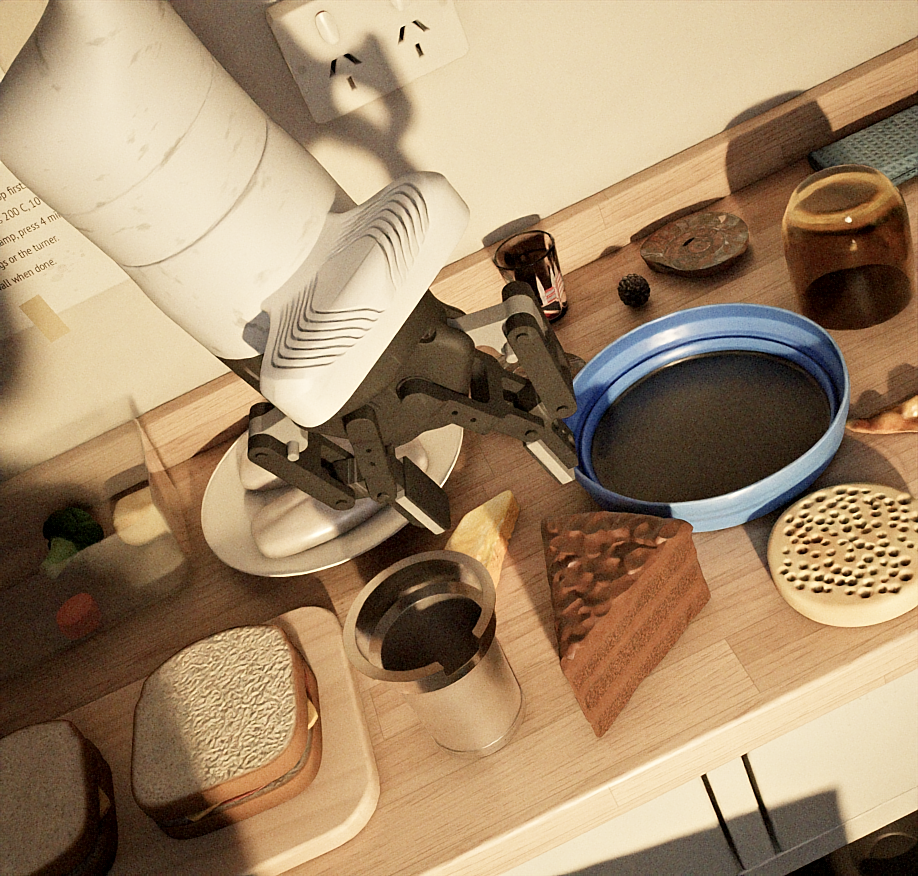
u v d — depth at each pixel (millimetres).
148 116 337
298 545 770
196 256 368
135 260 371
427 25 769
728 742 595
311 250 384
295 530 771
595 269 918
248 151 364
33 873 611
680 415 755
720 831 680
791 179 914
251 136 366
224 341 398
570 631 578
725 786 659
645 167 913
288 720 628
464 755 624
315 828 611
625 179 912
